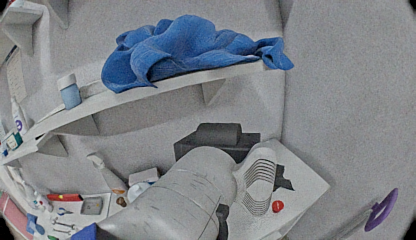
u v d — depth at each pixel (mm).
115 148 509
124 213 70
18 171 272
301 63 496
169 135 561
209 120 588
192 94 526
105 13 316
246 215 401
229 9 436
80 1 251
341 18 242
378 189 183
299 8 384
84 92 242
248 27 483
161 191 85
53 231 231
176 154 194
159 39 191
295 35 469
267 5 461
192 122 569
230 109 598
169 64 181
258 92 607
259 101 627
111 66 178
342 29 259
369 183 232
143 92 214
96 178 527
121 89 180
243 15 458
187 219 68
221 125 193
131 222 65
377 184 194
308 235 543
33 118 310
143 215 65
